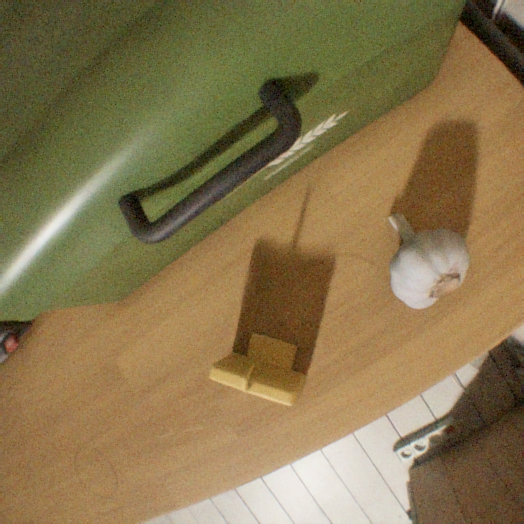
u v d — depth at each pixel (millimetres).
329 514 1142
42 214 157
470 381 1027
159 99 138
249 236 294
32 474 374
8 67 162
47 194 154
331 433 272
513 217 236
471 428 1019
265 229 291
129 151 149
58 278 196
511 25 277
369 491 1106
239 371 247
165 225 158
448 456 993
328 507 1144
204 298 305
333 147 269
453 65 248
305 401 279
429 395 1064
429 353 253
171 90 137
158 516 320
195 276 308
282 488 1194
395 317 261
